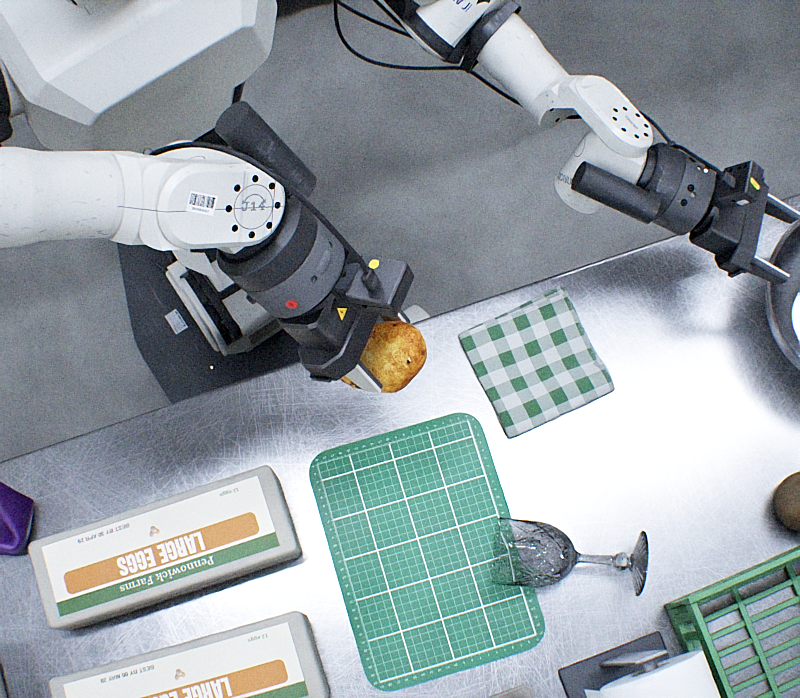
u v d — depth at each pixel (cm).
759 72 245.1
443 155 239.1
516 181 236.9
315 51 248.2
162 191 74.8
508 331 132.0
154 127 104.0
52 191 71.4
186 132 112.5
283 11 251.9
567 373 129.8
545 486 126.8
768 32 248.6
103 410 222.3
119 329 227.8
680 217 115.9
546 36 248.5
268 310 90.2
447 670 120.1
